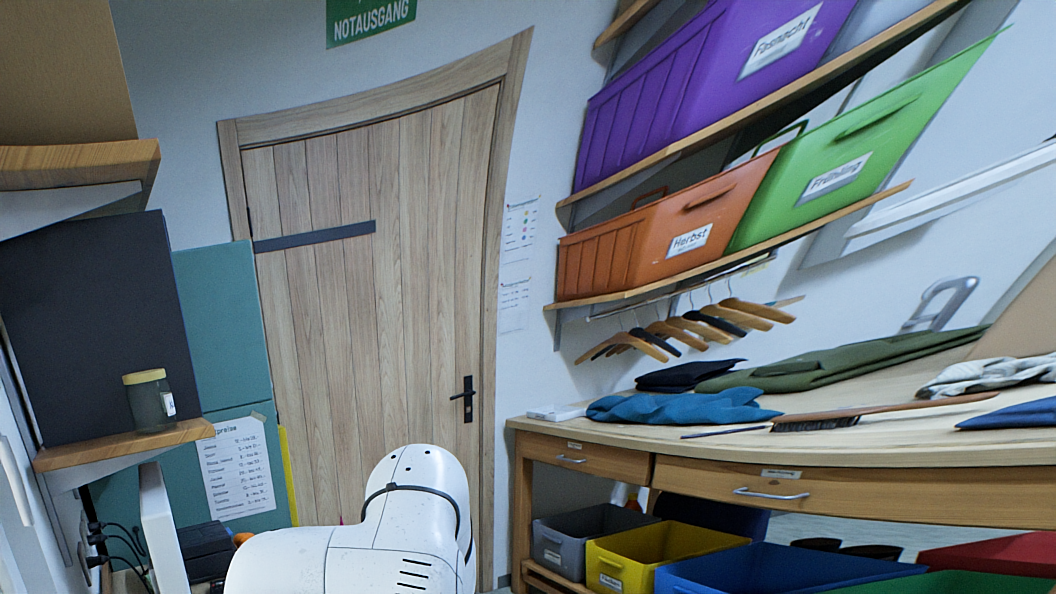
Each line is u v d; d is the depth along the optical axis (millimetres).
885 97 2231
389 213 2320
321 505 2717
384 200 2299
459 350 2597
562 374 2762
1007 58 2626
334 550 400
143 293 973
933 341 2186
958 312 3105
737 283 2804
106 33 799
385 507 411
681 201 2173
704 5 2394
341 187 2246
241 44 2046
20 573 903
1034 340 1966
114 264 949
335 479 2685
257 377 1701
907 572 2009
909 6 2168
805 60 2139
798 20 2087
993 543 2120
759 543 2286
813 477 1701
